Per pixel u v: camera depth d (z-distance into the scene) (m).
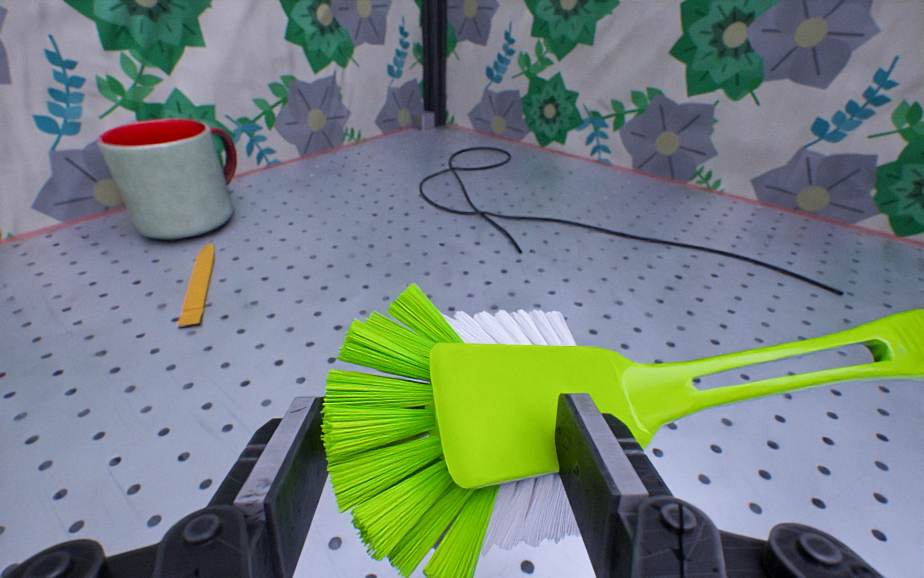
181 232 0.429
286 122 0.601
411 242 0.449
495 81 0.706
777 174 0.523
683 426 0.270
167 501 0.224
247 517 0.077
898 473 0.248
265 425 0.104
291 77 0.582
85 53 0.420
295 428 0.096
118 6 0.425
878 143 0.457
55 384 0.285
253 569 0.073
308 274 0.397
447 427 0.098
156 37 0.457
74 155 0.442
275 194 0.538
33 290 0.367
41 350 0.310
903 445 0.263
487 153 0.684
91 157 0.453
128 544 0.207
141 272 0.393
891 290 0.399
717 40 0.504
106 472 0.236
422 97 0.777
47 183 0.434
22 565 0.064
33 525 0.213
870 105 0.448
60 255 0.412
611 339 0.335
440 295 0.375
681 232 0.482
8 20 0.375
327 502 0.226
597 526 0.086
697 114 0.548
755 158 0.530
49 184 0.436
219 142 0.544
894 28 0.416
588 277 0.404
